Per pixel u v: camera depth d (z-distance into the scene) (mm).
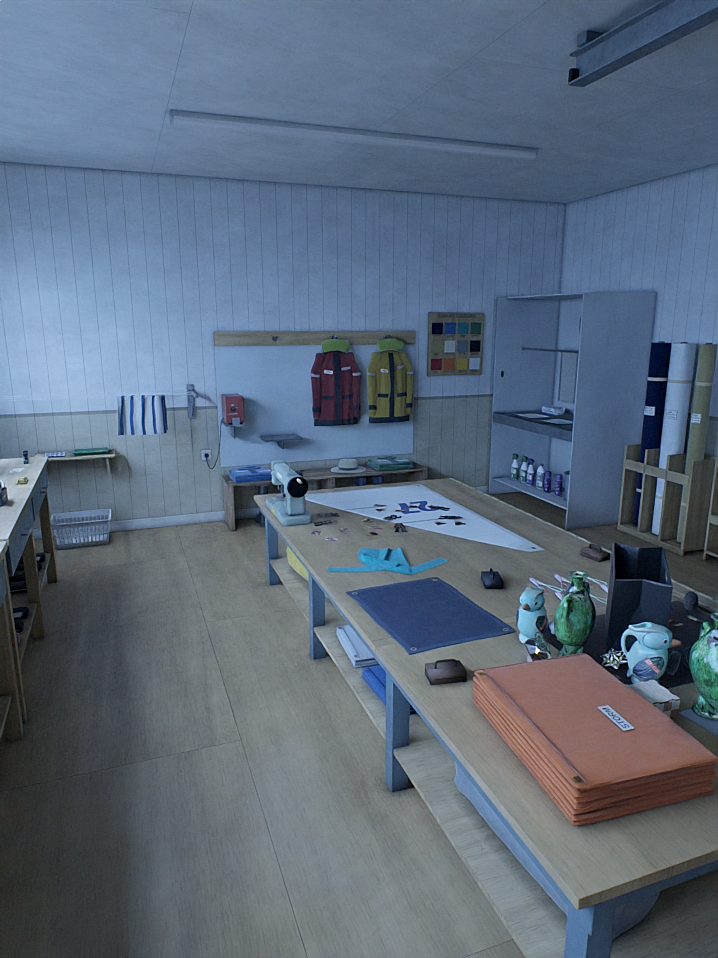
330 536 3579
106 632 3820
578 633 2168
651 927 1745
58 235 5035
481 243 6264
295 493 3721
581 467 5621
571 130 4019
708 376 4861
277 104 3540
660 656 2043
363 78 3163
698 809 1573
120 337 5346
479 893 2074
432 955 1870
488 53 2869
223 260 5491
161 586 4485
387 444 6378
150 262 5301
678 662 2138
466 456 6726
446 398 6500
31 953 1876
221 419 5768
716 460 4801
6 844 2268
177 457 5717
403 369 6134
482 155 4377
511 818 1554
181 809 2431
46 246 5024
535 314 6603
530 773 1698
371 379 6035
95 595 4337
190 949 1888
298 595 3868
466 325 6378
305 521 3791
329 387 5912
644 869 1400
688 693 2065
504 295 6471
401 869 2165
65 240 5059
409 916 1993
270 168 5011
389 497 4375
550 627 2380
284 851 2238
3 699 2743
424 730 2588
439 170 5076
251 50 2838
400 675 2170
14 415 5204
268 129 3827
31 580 3659
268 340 5744
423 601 2743
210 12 2490
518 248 6411
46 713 3028
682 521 5158
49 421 5301
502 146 4345
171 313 5441
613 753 1608
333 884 2107
